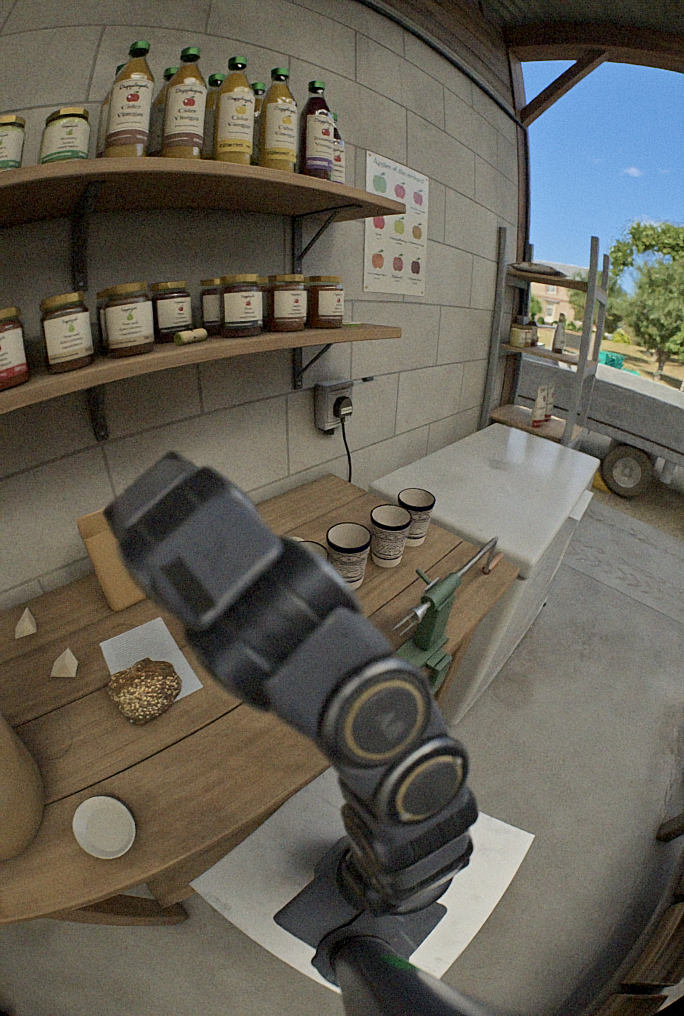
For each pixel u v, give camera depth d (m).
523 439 1.459
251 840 0.389
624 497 2.716
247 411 0.855
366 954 0.114
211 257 0.645
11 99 0.213
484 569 0.670
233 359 0.778
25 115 0.256
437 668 0.529
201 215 0.589
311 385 0.957
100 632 0.570
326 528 0.881
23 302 0.439
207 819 0.324
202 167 0.374
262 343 0.566
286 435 0.963
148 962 0.342
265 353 0.827
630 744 0.969
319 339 0.640
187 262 0.617
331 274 0.859
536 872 0.637
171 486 0.177
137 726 0.427
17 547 0.569
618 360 7.905
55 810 0.277
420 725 0.147
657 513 2.505
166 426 0.728
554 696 1.263
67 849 0.234
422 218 0.983
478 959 0.393
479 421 1.750
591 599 1.741
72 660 0.488
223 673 0.126
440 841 0.148
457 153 0.964
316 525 0.891
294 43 0.460
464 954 0.423
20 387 0.357
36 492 0.573
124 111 0.277
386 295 1.015
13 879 0.155
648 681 1.210
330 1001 0.304
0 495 0.520
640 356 16.357
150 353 0.476
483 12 0.652
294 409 0.949
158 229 0.548
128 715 0.422
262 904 0.294
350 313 0.952
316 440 1.043
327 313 0.669
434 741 0.151
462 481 1.118
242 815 0.335
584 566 1.990
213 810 0.336
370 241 0.892
